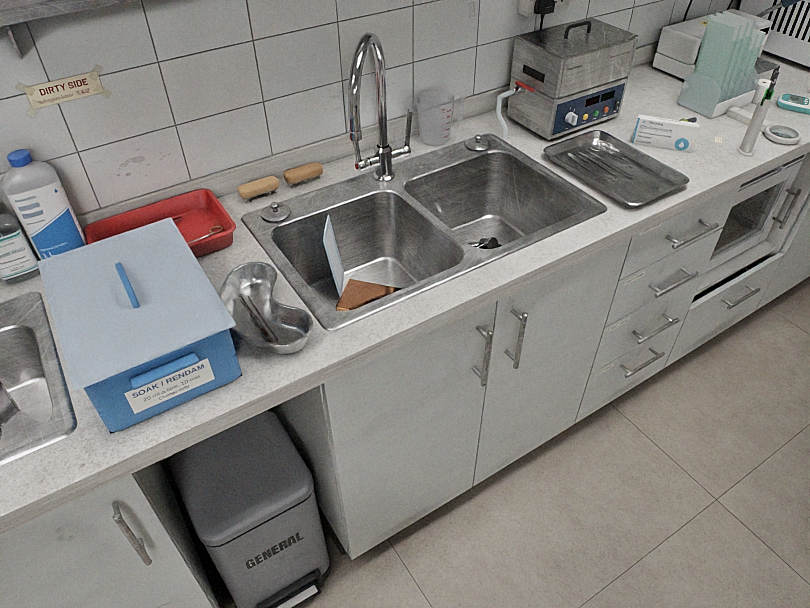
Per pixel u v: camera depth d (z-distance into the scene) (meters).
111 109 1.179
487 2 1.513
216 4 1.172
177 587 1.213
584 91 1.542
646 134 1.556
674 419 2.025
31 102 1.093
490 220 1.660
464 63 1.587
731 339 2.291
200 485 1.343
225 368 0.978
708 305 1.939
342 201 1.392
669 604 1.587
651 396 2.098
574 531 1.743
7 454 0.901
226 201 1.403
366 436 1.268
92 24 1.076
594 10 1.728
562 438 1.977
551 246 1.265
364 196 1.414
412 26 1.439
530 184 1.522
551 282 1.314
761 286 2.129
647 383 2.140
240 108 1.325
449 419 1.424
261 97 1.336
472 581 1.642
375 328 1.095
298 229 1.362
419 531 1.750
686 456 1.919
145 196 1.316
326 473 1.403
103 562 1.042
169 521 1.208
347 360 1.053
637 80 1.881
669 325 1.732
